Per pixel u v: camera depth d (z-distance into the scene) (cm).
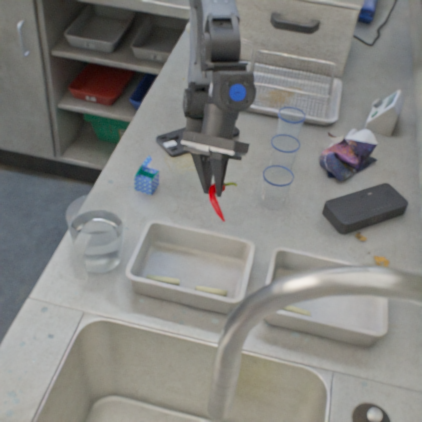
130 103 232.4
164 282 99.6
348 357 92.8
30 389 84.9
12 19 202.9
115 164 123.8
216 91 92.7
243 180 123.0
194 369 98.0
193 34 116.8
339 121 141.8
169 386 102.8
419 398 88.3
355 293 43.0
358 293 42.9
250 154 129.7
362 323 97.6
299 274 45.0
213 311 97.5
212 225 112.4
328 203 115.5
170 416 106.7
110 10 233.7
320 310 98.9
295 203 118.8
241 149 100.1
